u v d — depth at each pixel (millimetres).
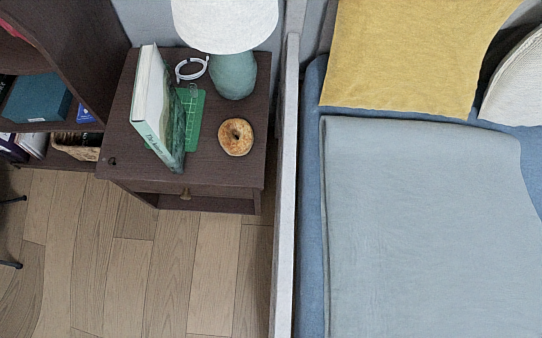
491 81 686
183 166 718
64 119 899
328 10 733
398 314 600
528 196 687
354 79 664
